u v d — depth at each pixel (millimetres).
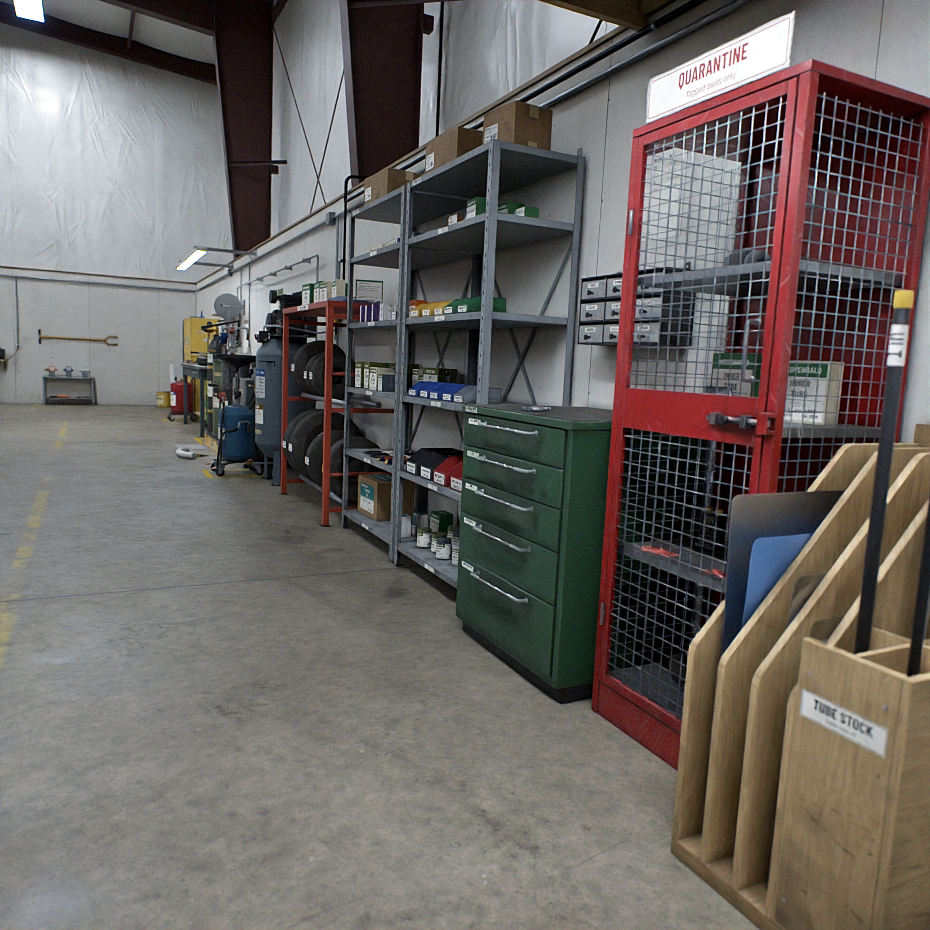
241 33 11380
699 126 1972
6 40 13035
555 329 3453
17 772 1929
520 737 2237
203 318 12194
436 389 3679
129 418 11917
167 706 2326
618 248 3035
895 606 1513
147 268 14521
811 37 2213
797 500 1732
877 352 2024
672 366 2765
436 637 3021
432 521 4352
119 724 2200
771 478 1785
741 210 2408
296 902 1516
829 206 2147
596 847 1737
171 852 1650
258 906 1500
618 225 3032
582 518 2394
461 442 4350
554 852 1712
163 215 14513
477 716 2358
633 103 2937
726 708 1593
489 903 1540
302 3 10538
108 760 2006
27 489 5693
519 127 3149
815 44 2202
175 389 11705
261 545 4351
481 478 2867
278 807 1833
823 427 1864
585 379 3251
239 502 5582
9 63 13103
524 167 3302
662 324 2600
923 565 1288
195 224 14787
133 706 2315
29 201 13508
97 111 13796
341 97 9006
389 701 2433
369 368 4553
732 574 1662
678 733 2081
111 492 5733
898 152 1847
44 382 13700
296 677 2581
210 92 14585
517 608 2638
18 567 3697
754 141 2183
